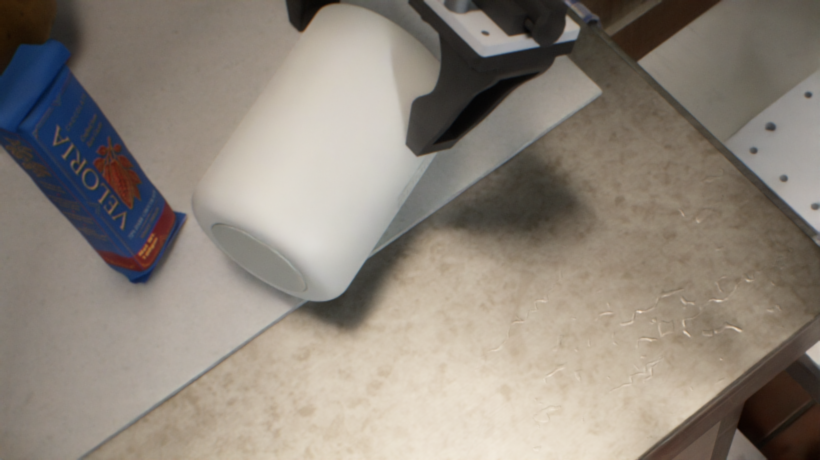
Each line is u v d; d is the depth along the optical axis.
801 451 1.289
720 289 0.470
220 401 0.459
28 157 0.391
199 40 0.522
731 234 0.479
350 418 0.454
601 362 0.459
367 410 0.455
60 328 0.469
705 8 1.462
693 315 0.466
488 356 0.462
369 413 0.455
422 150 0.430
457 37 0.368
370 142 0.425
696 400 0.452
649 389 0.454
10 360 0.465
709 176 0.490
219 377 0.462
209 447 0.451
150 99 0.511
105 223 0.432
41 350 0.466
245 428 0.454
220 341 0.465
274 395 0.459
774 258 0.474
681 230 0.481
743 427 1.302
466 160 0.493
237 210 0.408
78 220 0.433
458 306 0.471
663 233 0.480
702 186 0.488
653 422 0.449
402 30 0.433
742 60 0.911
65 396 0.458
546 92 0.505
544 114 0.501
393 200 0.444
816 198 0.850
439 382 0.459
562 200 0.488
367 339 0.467
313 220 0.413
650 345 0.462
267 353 0.466
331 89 0.421
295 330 0.469
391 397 0.457
